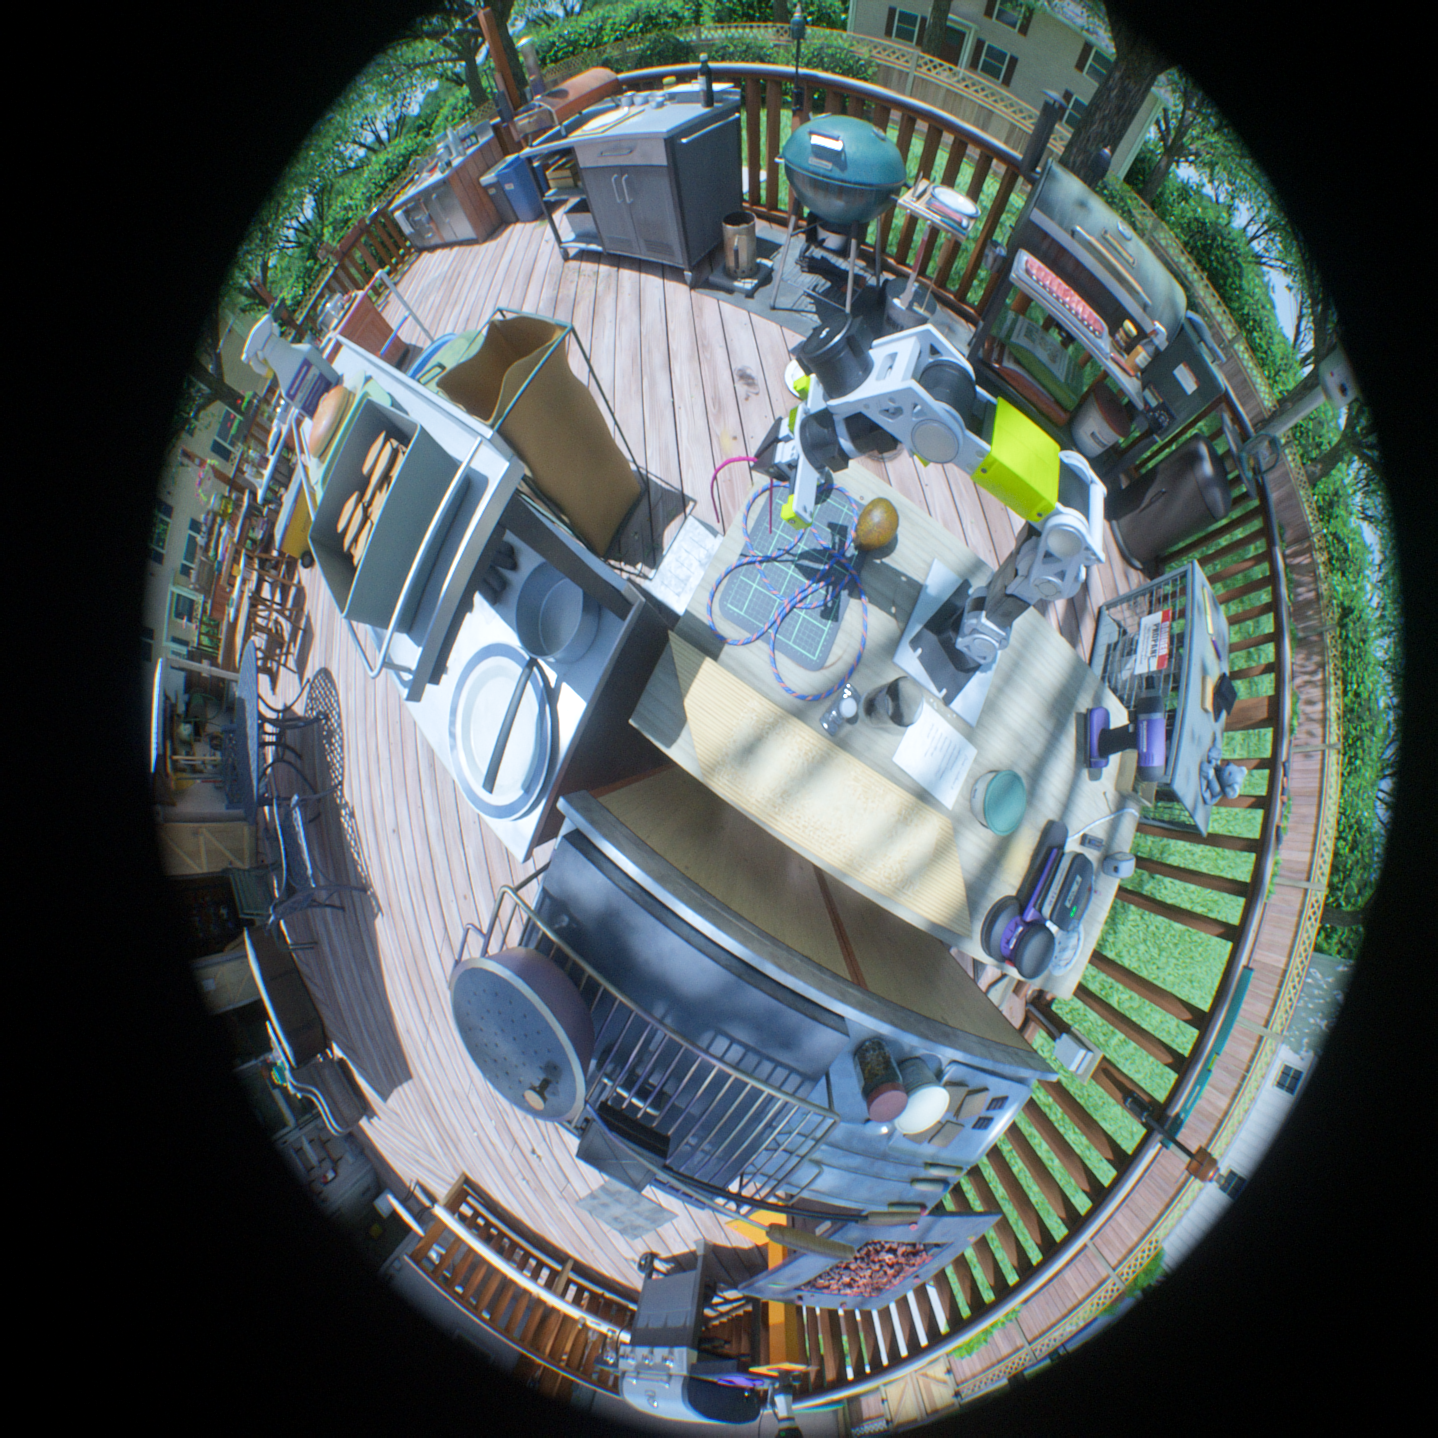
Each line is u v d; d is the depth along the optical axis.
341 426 0.221
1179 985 1.666
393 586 0.176
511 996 0.260
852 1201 0.402
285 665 1.229
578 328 1.664
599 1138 0.276
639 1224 0.992
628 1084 0.375
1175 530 1.133
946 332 1.688
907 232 1.454
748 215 1.402
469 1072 1.108
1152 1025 1.649
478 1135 1.015
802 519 0.380
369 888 1.218
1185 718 0.753
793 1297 0.456
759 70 0.826
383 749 1.339
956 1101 0.434
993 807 0.555
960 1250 0.482
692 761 0.625
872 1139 0.439
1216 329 1.775
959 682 0.629
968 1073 0.454
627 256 1.758
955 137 0.823
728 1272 0.928
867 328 0.252
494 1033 0.251
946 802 0.618
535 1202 0.947
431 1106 0.998
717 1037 0.393
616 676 0.596
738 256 1.450
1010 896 0.591
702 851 0.662
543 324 0.744
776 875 0.801
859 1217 0.288
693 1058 0.387
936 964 0.807
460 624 0.243
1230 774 0.589
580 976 0.398
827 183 0.912
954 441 0.253
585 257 1.773
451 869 1.285
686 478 1.529
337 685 1.369
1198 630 0.793
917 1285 0.443
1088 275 0.708
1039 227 0.707
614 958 0.404
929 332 0.245
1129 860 0.540
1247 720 0.646
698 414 1.573
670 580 1.467
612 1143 0.277
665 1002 0.398
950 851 0.574
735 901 0.560
